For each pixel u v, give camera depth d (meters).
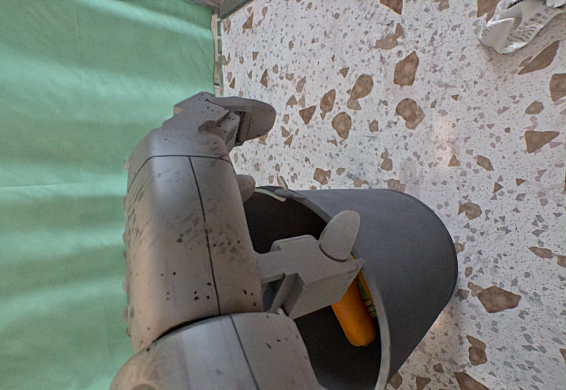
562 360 0.380
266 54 0.712
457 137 0.436
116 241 0.713
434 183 0.468
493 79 0.392
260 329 0.076
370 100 0.532
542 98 0.360
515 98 0.377
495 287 0.415
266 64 0.716
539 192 0.369
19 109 0.570
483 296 0.428
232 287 0.088
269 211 0.468
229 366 0.066
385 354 0.257
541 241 0.372
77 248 0.655
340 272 0.127
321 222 0.591
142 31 0.724
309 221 0.565
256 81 0.748
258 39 0.727
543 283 0.376
